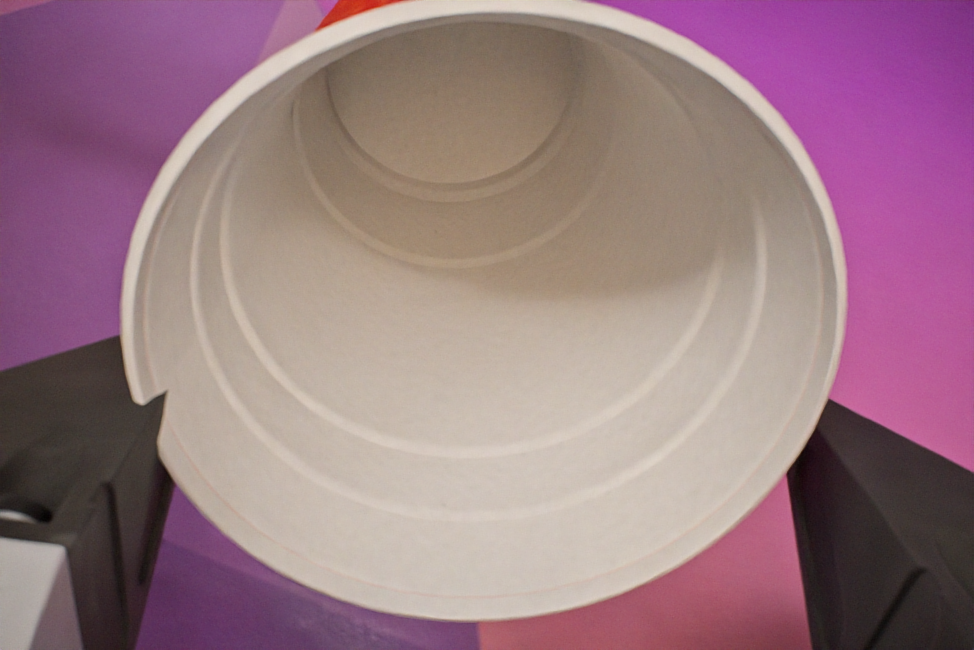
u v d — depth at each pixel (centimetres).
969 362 33.7
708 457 14.8
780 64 38.7
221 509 13.8
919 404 33.2
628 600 31.1
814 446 14.9
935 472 14.0
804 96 38.0
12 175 38.0
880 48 38.8
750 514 32.0
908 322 34.3
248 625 31.2
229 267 15.1
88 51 40.2
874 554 12.6
